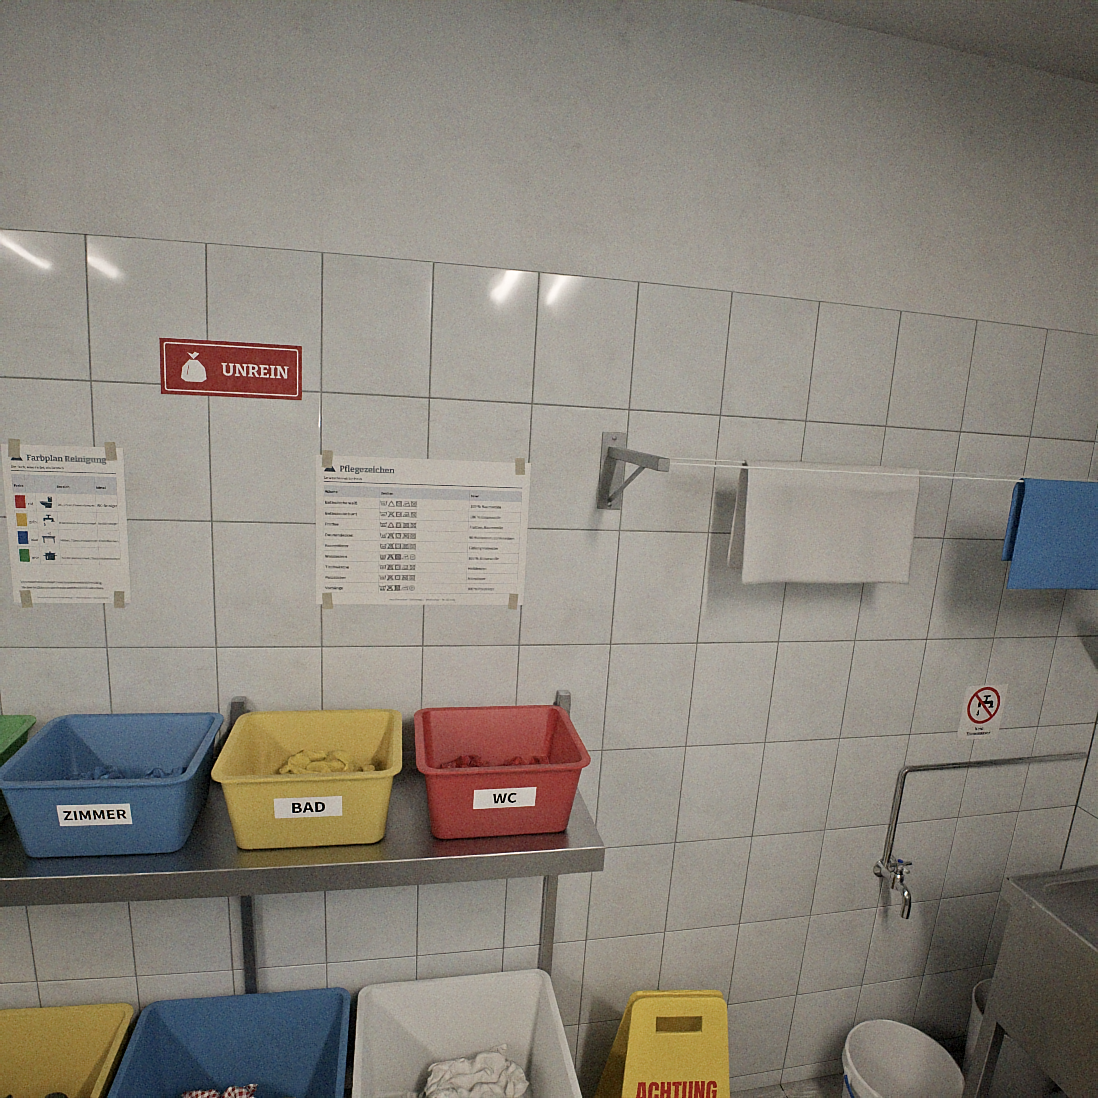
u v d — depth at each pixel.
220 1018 1.498
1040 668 1.820
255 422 1.328
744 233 1.440
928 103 1.461
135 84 1.180
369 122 1.265
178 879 1.122
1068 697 1.861
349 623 1.440
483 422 1.412
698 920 1.762
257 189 1.251
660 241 1.410
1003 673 1.798
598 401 1.449
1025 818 1.918
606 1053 1.792
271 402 1.327
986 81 1.476
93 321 1.240
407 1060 1.601
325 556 1.402
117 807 1.118
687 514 1.536
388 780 1.199
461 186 1.318
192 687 1.403
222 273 1.266
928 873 1.885
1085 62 1.441
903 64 1.434
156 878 1.115
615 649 1.567
